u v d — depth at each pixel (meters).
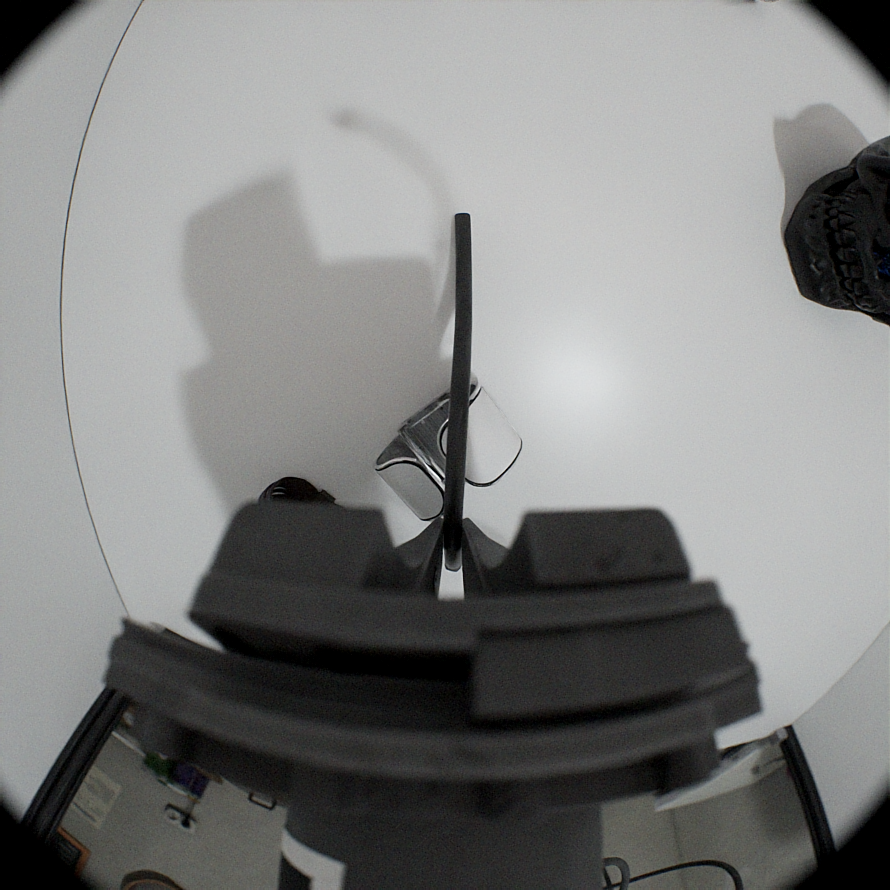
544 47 0.113
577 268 0.160
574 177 0.143
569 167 0.141
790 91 0.087
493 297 0.170
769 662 0.268
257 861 0.681
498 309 0.172
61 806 0.104
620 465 0.196
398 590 0.055
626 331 0.169
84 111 0.114
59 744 0.161
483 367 0.184
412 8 0.107
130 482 0.242
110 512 0.261
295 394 0.198
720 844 0.634
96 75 0.100
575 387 0.183
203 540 0.253
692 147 0.125
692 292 0.156
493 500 0.212
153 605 0.309
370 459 0.209
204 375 0.199
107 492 0.252
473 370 0.185
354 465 0.212
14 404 0.161
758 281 0.146
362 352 0.186
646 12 0.090
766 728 0.353
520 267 0.163
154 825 0.617
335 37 0.117
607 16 0.097
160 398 0.208
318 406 0.200
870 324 0.136
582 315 0.169
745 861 0.445
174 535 0.256
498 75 0.124
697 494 0.198
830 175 0.091
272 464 0.217
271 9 0.104
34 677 0.161
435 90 0.130
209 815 0.790
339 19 0.111
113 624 0.303
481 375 0.185
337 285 0.174
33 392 0.180
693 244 0.146
